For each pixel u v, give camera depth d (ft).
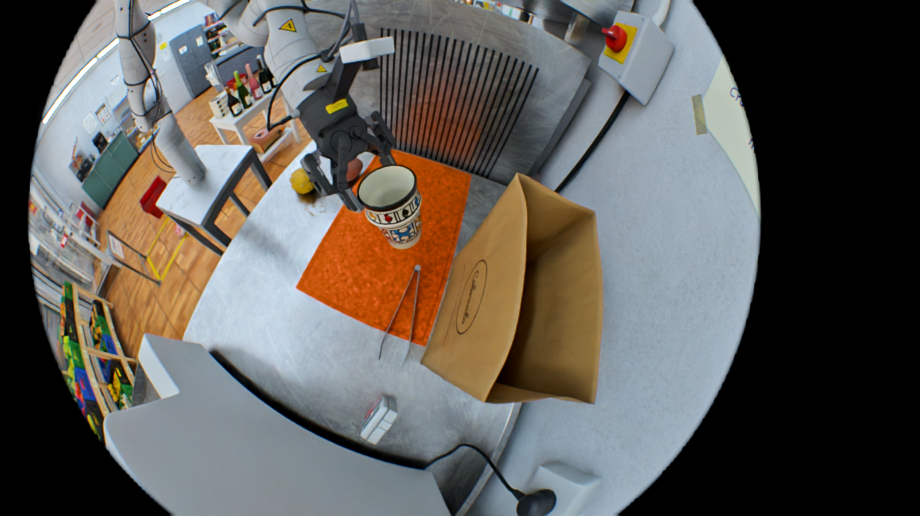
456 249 1.427
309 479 0.326
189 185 1.472
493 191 1.733
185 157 1.270
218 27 8.175
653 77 0.264
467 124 1.501
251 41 0.586
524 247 0.512
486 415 0.797
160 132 0.960
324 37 1.227
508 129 1.374
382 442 0.747
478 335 0.569
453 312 0.957
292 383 0.902
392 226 0.911
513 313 0.433
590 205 0.885
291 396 0.854
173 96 8.409
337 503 0.237
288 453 0.436
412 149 1.938
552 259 0.819
